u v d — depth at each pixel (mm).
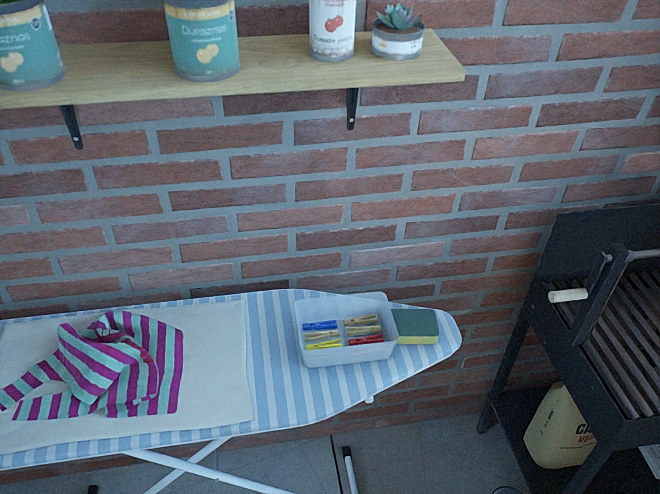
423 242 1365
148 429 984
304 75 843
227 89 822
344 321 1167
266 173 1147
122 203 1137
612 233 1380
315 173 1172
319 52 874
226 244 1256
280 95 1037
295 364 1099
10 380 1054
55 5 871
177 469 1435
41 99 784
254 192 1176
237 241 1256
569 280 1477
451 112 1126
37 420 993
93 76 825
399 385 1775
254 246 1275
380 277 1420
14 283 1229
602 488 1584
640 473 1620
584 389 1263
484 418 1866
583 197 1353
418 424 1957
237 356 1106
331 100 1063
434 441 1910
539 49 1065
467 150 1200
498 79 1094
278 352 1120
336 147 1137
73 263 1217
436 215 1313
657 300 1524
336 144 1132
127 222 1172
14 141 1006
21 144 1012
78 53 885
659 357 1270
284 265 1333
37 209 1111
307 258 1332
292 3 931
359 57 897
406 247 1363
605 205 1387
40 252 1185
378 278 1421
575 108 1173
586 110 1181
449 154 1198
